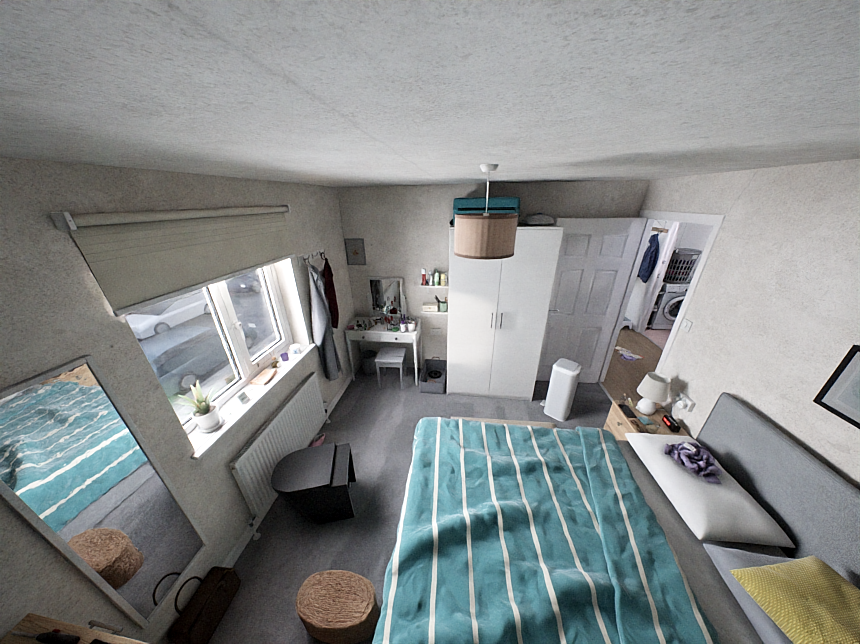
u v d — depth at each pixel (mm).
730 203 1761
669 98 446
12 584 865
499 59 316
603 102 463
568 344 3233
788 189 1439
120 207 1112
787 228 1438
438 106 473
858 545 1064
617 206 2691
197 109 462
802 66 335
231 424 1660
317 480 1816
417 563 1258
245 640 1443
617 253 2758
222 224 1574
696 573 1227
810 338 1323
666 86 397
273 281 2264
